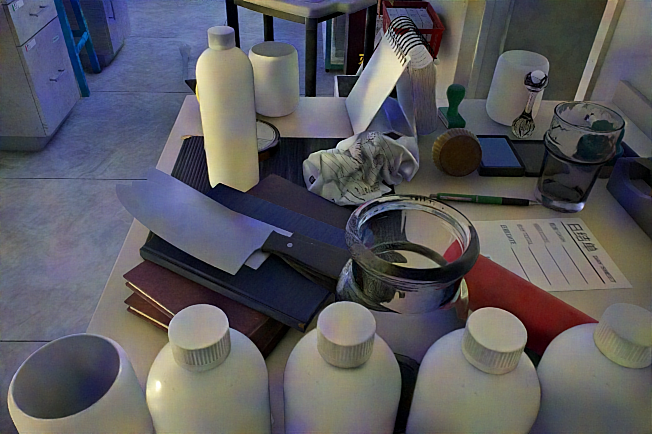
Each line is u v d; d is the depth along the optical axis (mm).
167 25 3542
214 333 250
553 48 1823
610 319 263
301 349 276
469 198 669
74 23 2824
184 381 255
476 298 498
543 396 292
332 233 554
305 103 889
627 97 878
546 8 1740
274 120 839
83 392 404
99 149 2277
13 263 1712
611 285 563
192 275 506
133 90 2744
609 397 262
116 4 2958
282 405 443
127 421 353
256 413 270
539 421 299
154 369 267
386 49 796
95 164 2184
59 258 1736
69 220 1892
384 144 712
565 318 456
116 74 2897
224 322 256
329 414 257
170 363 262
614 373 264
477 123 848
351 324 257
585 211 669
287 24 3618
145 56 3109
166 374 259
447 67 2069
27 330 1499
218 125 603
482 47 1853
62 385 387
